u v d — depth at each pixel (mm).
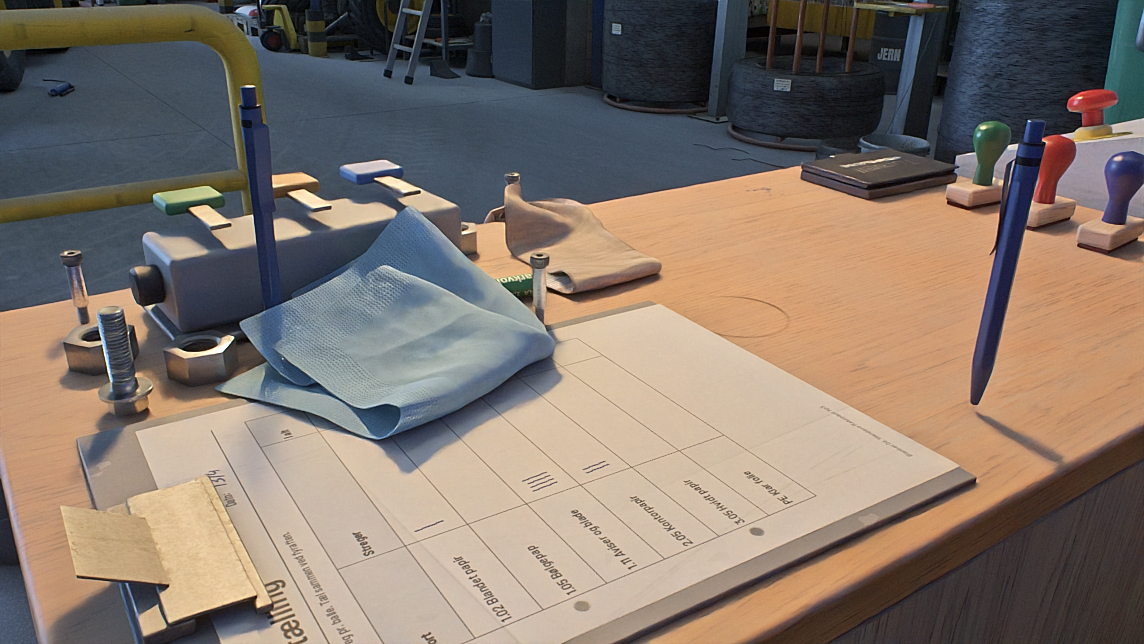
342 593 316
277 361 460
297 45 8496
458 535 346
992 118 4067
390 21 8277
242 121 439
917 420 438
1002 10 3930
